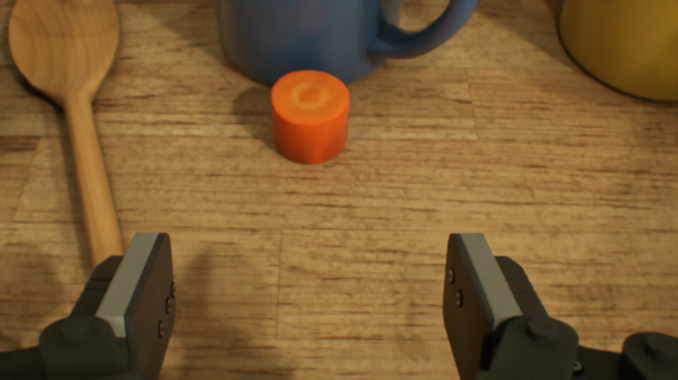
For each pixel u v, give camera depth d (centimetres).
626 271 24.8
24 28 31.7
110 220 24.6
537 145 28.5
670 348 11.1
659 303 24.0
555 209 26.5
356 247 25.4
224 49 30.9
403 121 29.2
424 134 28.8
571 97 30.3
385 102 29.9
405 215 26.3
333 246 25.4
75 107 27.8
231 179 27.3
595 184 27.3
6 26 33.0
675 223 26.2
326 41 28.0
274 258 25.1
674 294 24.2
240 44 29.3
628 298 24.1
